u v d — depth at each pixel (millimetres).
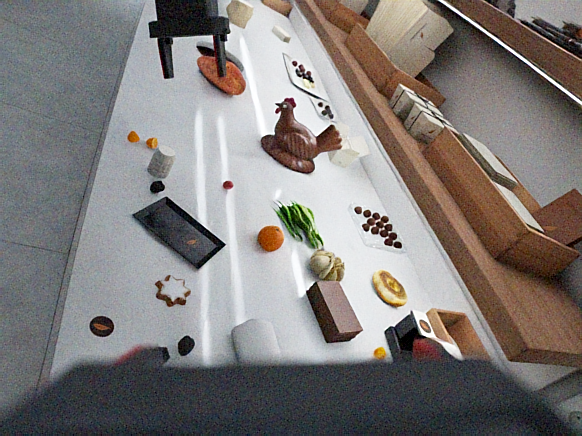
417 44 1154
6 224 1545
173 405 65
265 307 738
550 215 792
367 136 1507
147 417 62
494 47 1116
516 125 997
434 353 127
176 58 1275
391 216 1281
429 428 61
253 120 1260
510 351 553
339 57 1205
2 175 1689
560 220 775
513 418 63
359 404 65
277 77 1665
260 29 2044
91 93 2448
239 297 721
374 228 1137
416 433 60
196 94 1176
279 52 1934
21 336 1299
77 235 1206
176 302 640
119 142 842
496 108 1062
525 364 828
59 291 1484
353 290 919
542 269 747
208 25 565
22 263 1474
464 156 802
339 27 1516
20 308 1359
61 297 1157
